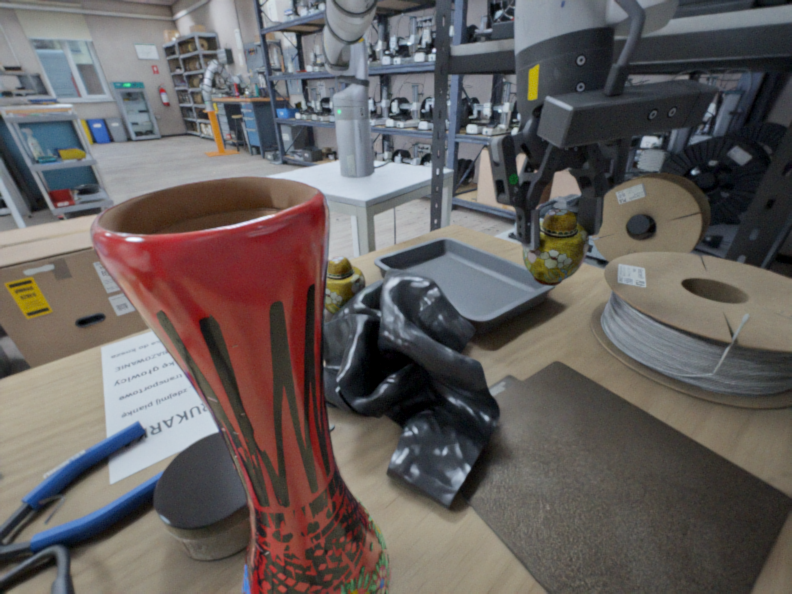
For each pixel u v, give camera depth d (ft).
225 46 23.544
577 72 0.906
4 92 13.646
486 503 0.818
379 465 0.911
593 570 0.701
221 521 0.678
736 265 1.364
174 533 0.687
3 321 4.286
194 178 15.996
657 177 2.478
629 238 2.555
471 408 1.036
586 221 1.183
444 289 1.665
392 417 1.021
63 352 4.785
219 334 0.240
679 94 0.812
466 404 1.046
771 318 1.057
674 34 1.505
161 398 1.125
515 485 0.853
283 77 15.588
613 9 0.863
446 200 3.521
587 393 1.101
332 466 0.415
